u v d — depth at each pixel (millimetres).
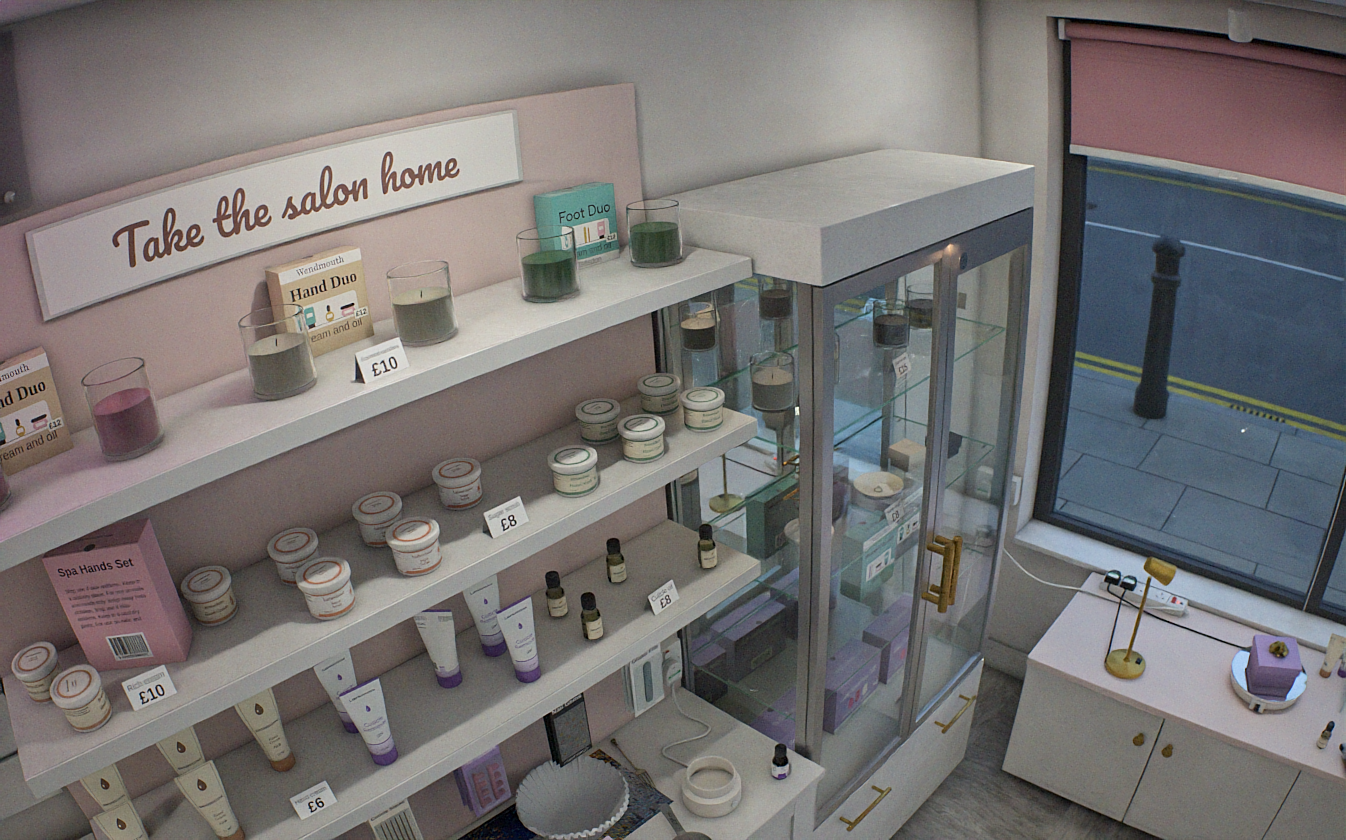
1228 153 1902
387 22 1090
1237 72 1797
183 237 932
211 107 951
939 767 2291
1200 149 1959
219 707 872
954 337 1617
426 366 990
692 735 1742
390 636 1309
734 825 1507
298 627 978
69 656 903
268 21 968
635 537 1655
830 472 1410
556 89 1323
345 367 1010
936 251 1490
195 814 1005
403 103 1147
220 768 1096
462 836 1500
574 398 1465
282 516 1131
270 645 944
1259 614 2142
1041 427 2640
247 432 853
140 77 869
